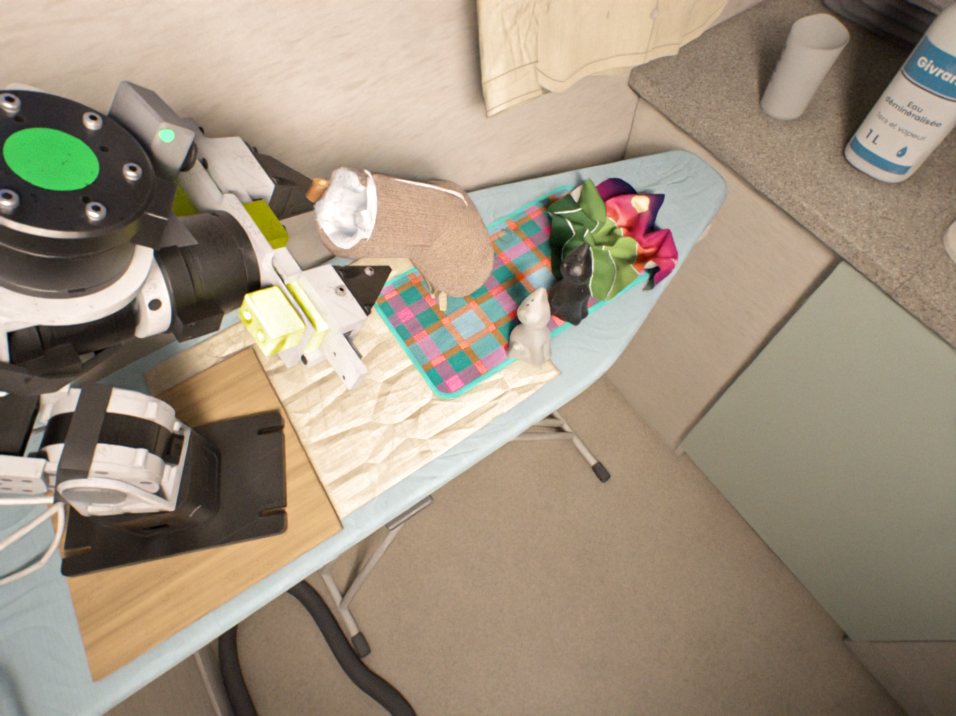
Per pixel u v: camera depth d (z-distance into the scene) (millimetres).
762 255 866
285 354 336
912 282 657
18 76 436
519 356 638
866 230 694
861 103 796
